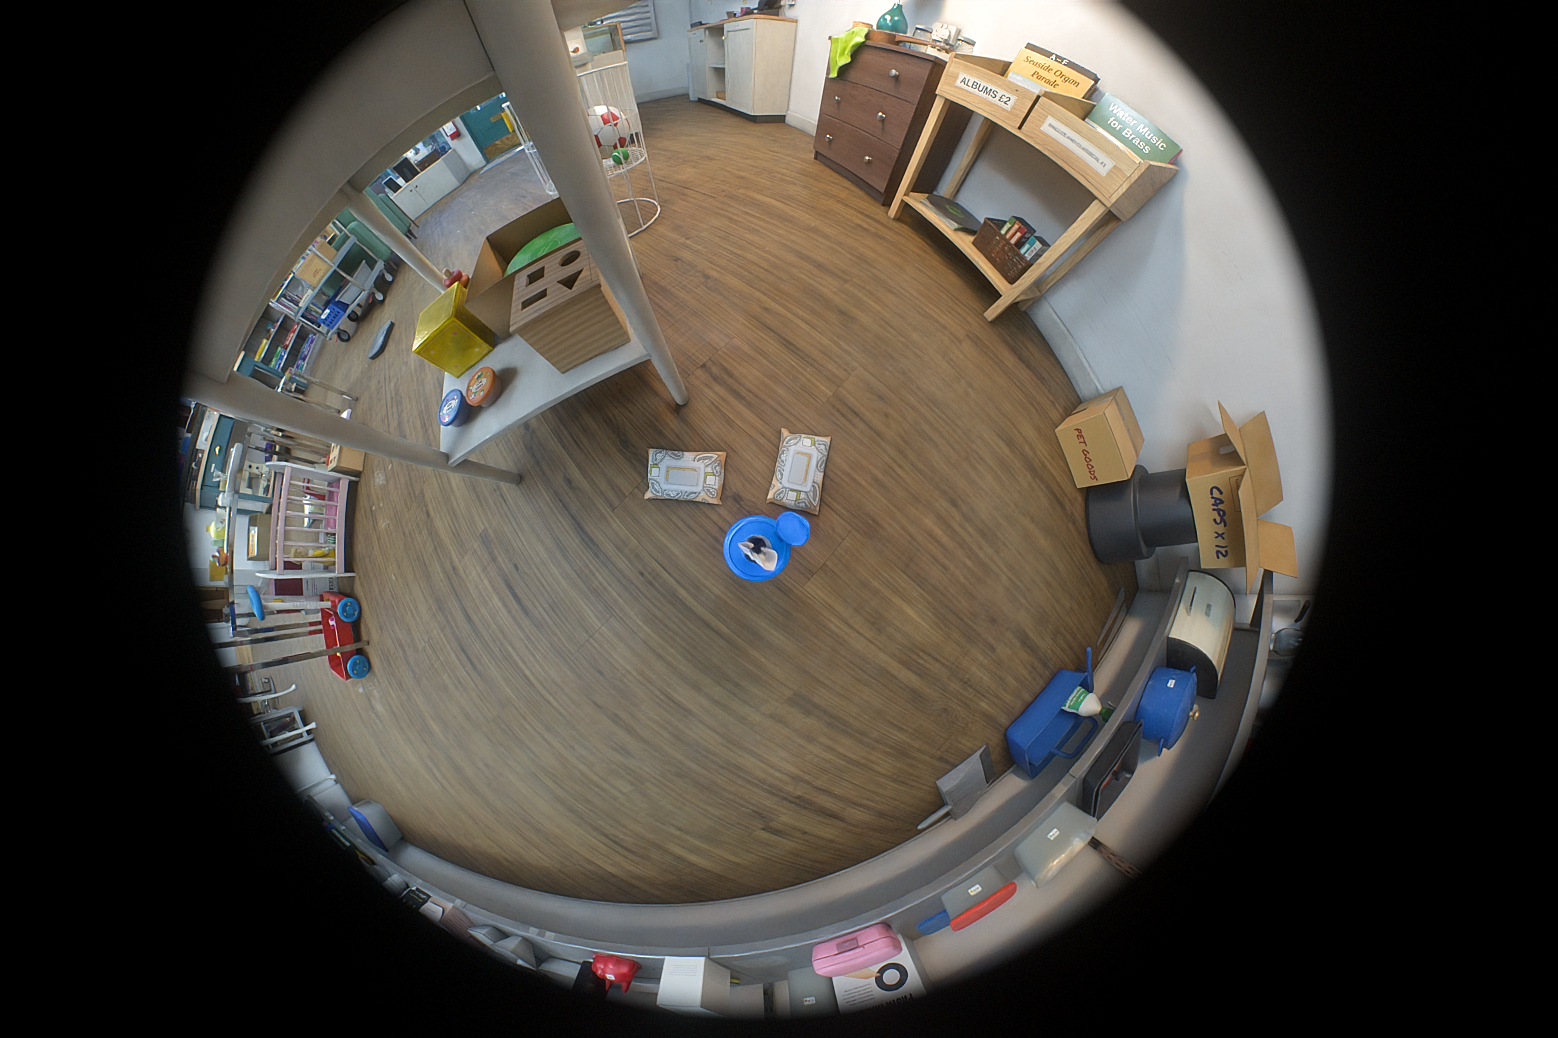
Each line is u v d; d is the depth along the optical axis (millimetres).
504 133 1405
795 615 543
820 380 694
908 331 759
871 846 298
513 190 1119
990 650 505
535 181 1129
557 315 307
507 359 424
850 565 575
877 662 510
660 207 917
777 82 1052
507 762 335
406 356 702
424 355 310
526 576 528
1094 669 436
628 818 328
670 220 883
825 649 521
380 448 213
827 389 688
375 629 372
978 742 412
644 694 471
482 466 461
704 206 917
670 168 1056
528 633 486
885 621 539
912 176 730
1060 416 719
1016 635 512
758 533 418
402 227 871
